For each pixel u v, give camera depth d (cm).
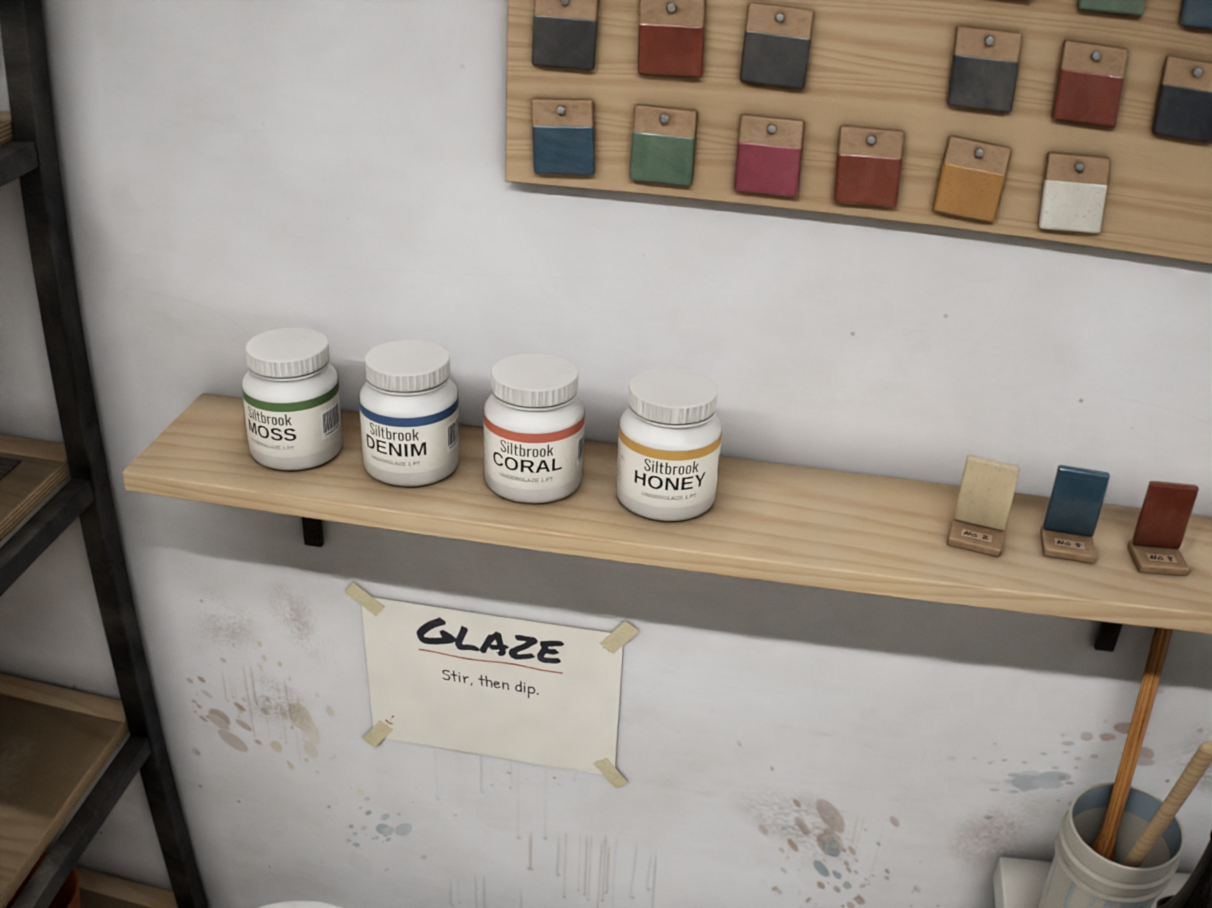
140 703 133.7
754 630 117.9
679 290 102.1
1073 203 90.1
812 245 98.1
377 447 99.7
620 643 121.2
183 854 147.6
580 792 133.0
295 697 133.7
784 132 91.7
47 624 136.0
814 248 98.2
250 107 100.4
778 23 87.6
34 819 120.7
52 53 100.7
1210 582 93.5
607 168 96.3
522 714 128.3
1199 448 100.4
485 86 96.2
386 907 149.8
